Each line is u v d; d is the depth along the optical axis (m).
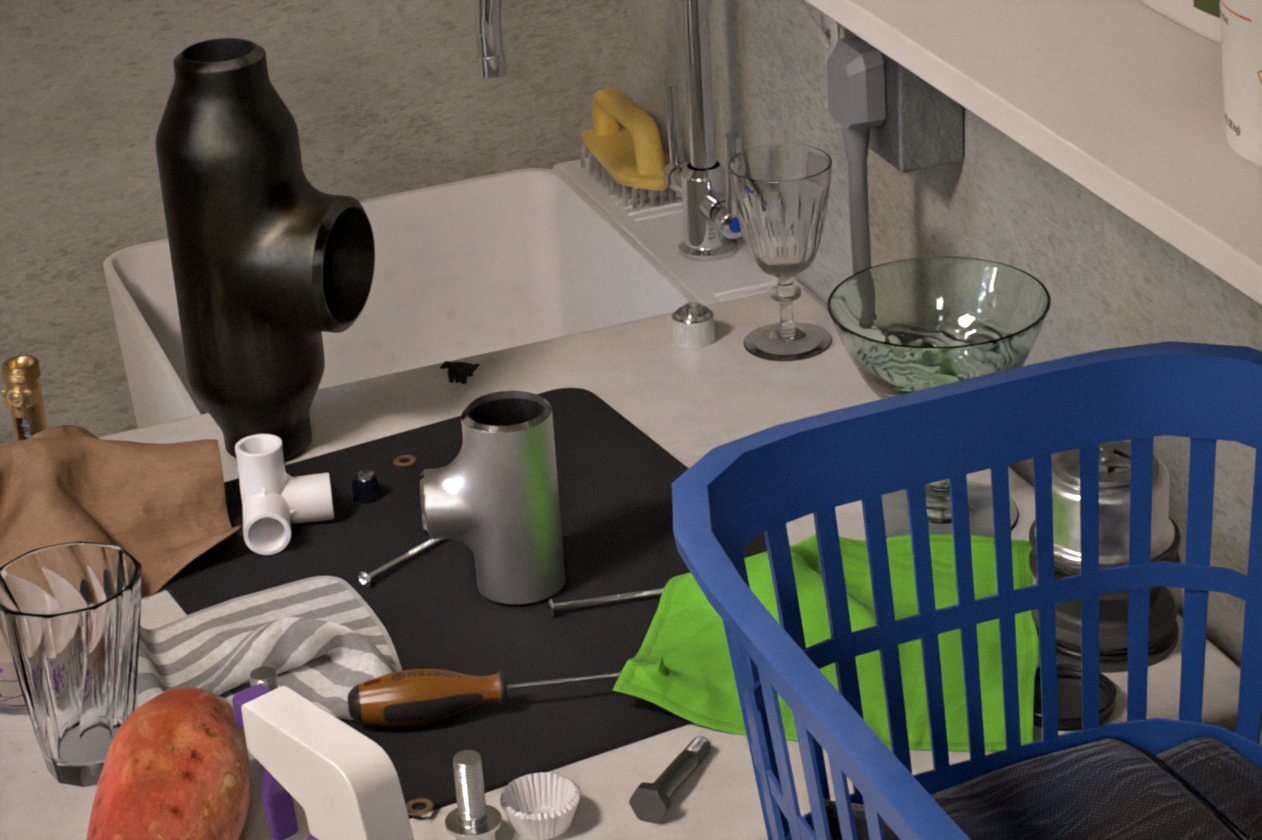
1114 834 1.514
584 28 2.899
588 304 2.842
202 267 2.003
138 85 2.757
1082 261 2.088
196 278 2.010
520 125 2.914
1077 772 1.552
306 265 1.977
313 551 1.956
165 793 1.576
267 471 1.961
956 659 1.785
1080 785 1.543
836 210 2.502
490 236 2.896
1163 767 1.545
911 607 1.845
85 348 2.839
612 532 1.953
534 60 2.893
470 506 1.846
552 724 1.743
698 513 1.426
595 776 1.697
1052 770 1.557
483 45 2.514
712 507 1.457
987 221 2.223
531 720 1.748
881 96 2.214
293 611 1.882
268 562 1.946
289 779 1.282
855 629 1.807
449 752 1.722
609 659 1.806
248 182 1.975
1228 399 1.549
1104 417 1.559
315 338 2.049
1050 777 1.553
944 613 1.560
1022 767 1.565
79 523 1.925
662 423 2.104
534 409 1.862
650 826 1.648
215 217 1.983
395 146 2.875
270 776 1.306
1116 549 1.734
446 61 2.860
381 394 2.178
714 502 1.458
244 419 2.056
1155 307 1.999
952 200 2.275
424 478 1.853
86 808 1.701
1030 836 1.528
